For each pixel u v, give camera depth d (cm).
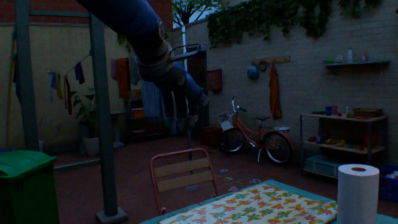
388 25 312.4
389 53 315.4
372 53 331.6
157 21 59.2
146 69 65.8
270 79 451.7
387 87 321.4
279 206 123.7
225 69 547.4
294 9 412.8
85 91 597.5
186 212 121.8
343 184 93.5
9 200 173.7
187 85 74.5
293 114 431.0
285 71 435.4
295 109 427.2
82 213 300.5
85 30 591.3
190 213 120.7
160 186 172.0
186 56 63.2
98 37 265.1
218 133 551.0
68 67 577.6
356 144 345.2
